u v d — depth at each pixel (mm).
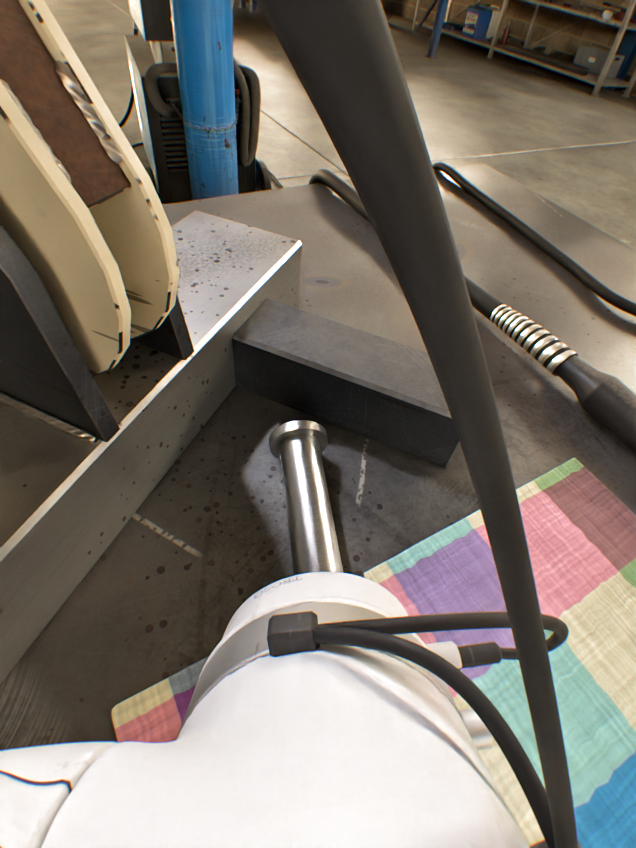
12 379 240
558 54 5598
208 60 1484
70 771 71
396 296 509
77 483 234
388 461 355
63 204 163
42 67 160
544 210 717
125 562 282
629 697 254
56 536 233
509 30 6018
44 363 211
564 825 65
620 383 388
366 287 515
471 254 592
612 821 214
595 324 511
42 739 219
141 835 60
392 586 286
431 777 71
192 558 289
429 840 60
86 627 255
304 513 282
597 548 319
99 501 259
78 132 172
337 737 77
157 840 59
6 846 55
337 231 599
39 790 66
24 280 179
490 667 260
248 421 368
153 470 306
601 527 331
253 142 1928
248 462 342
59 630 253
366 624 103
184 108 1621
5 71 150
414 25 6874
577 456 376
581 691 255
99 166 179
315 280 515
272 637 102
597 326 509
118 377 280
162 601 269
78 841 58
